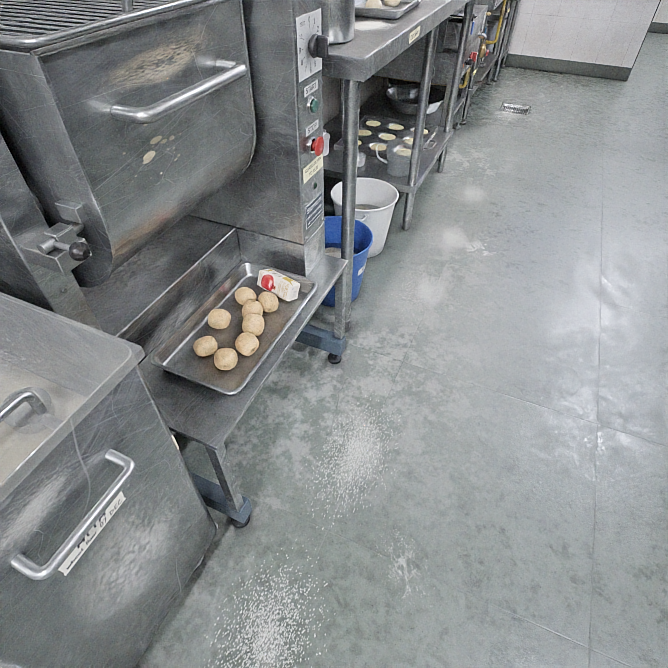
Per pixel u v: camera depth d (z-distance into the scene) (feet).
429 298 5.536
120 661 2.410
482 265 6.021
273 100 2.780
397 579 3.287
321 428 4.208
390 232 6.589
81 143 1.803
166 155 2.256
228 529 3.543
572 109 10.330
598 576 3.296
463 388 4.545
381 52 3.243
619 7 11.019
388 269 5.953
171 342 3.078
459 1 4.992
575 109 10.332
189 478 2.541
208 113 2.451
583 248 6.314
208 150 2.544
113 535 2.024
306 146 3.015
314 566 3.350
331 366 4.751
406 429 4.201
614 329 5.154
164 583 2.624
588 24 11.484
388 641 3.012
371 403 4.412
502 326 5.186
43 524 1.612
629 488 3.784
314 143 3.049
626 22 11.149
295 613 3.130
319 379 4.626
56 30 1.611
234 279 3.599
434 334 5.092
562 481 3.831
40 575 1.495
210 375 2.976
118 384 1.766
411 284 5.730
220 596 3.204
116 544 2.066
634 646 2.983
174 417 2.742
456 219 6.852
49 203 2.085
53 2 1.971
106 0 1.993
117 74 1.860
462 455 4.009
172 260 3.343
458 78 6.856
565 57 12.143
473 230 6.634
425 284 5.730
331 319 5.265
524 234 6.563
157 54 2.017
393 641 3.012
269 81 2.708
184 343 3.179
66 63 1.648
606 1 11.046
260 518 3.606
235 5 2.389
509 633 3.043
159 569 2.518
